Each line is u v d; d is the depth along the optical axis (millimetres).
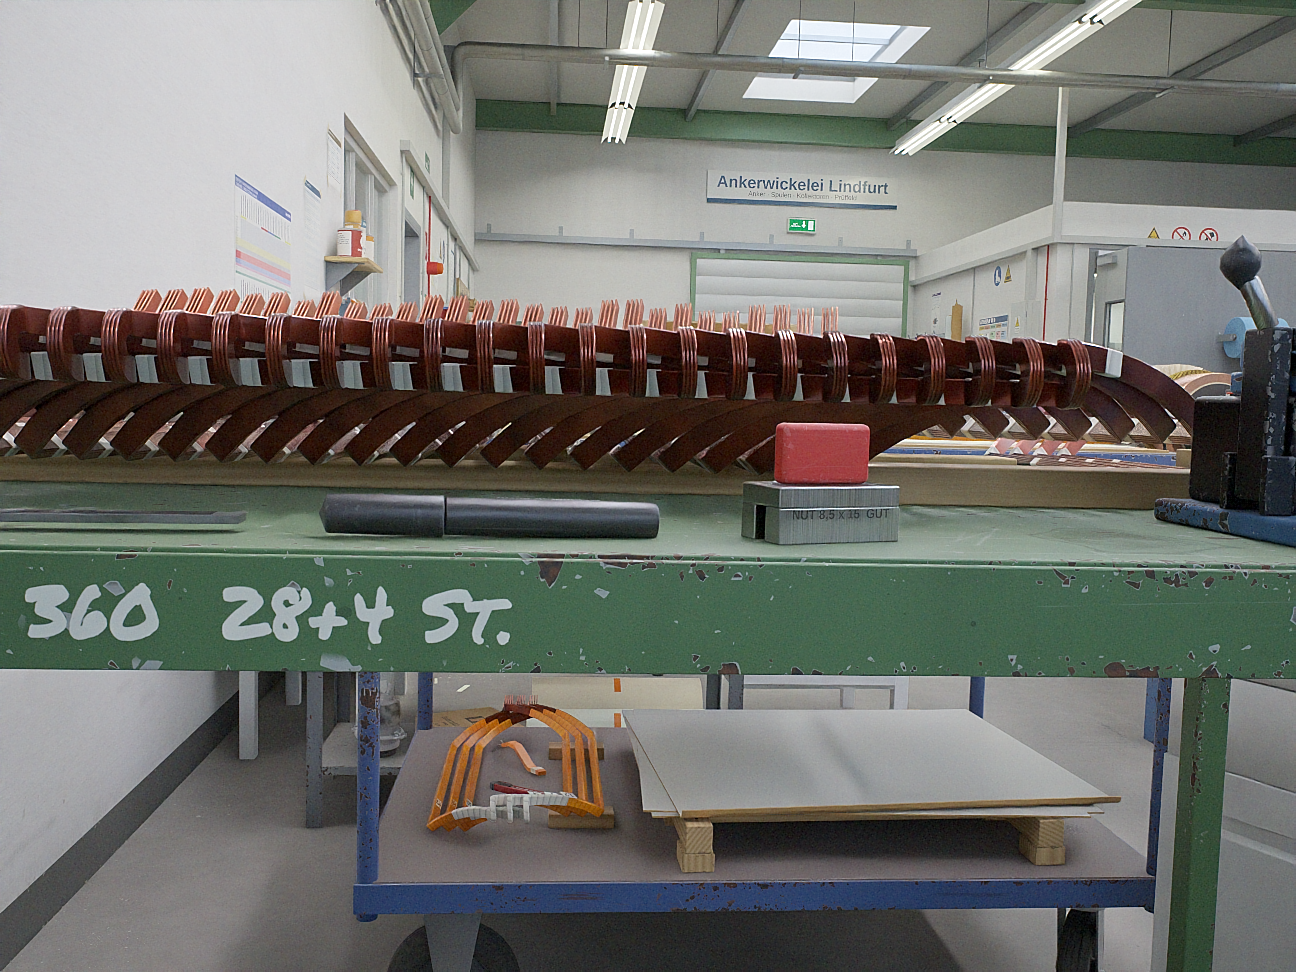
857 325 13584
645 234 13371
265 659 433
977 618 453
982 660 455
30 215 2018
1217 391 3742
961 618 453
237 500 616
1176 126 13308
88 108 2259
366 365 594
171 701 2834
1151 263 6823
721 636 446
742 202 13411
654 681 2944
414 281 7810
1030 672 457
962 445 1725
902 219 13595
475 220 13207
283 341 569
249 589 430
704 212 13406
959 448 1693
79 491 643
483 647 439
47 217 2086
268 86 3661
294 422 631
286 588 431
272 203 3741
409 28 7086
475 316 1173
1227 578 460
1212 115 12775
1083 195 13745
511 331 597
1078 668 458
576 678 2942
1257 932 1514
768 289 13469
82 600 425
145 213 2585
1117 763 3298
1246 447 567
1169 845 1626
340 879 2374
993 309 11195
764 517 505
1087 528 589
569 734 2419
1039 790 1898
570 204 13278
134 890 2296
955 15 9742
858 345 614
